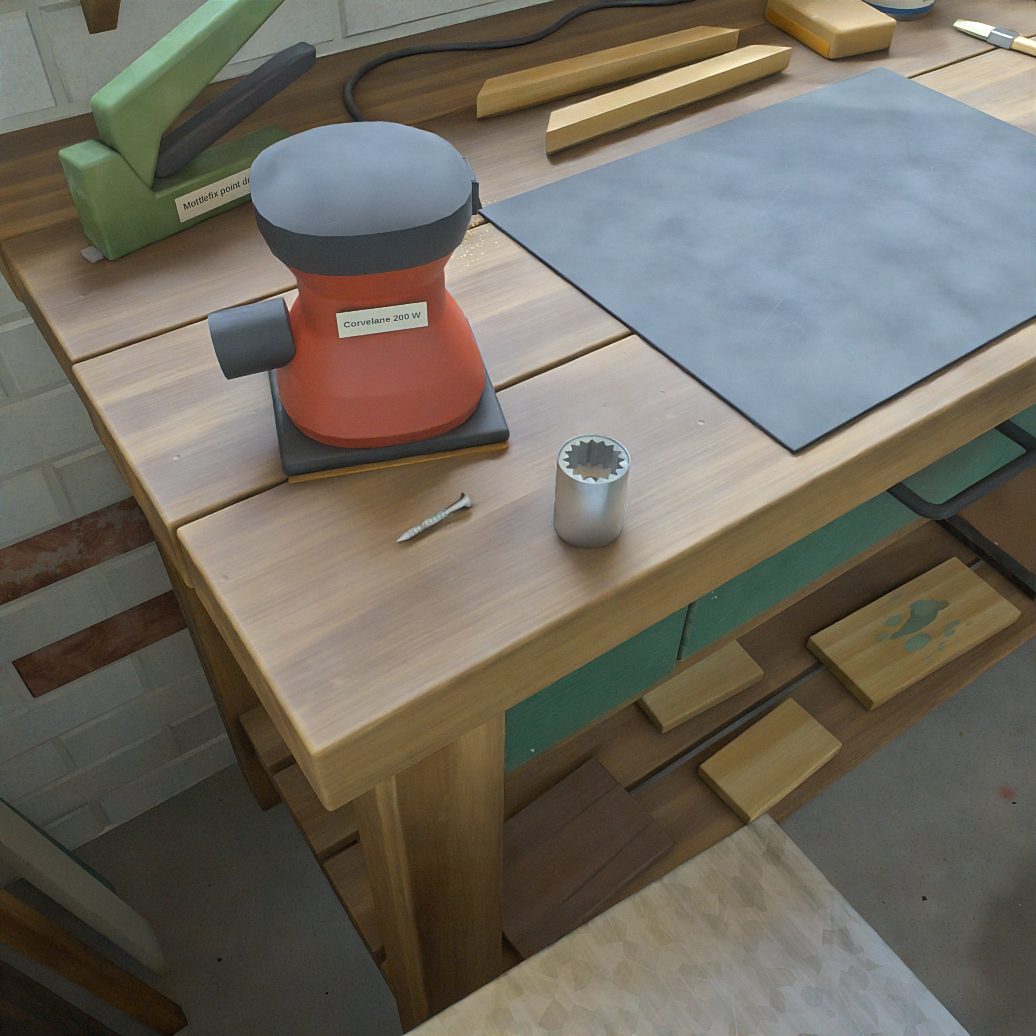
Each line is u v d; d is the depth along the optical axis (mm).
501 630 420
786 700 1164
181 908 1233
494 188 672
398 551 449
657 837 1047
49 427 886
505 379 534
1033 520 1379
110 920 1053
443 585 436
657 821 1079
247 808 1325
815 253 619
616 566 446
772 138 723
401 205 405
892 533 714
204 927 1218
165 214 610
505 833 1047
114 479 961
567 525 447
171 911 1231
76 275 592
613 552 451
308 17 794
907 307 582
